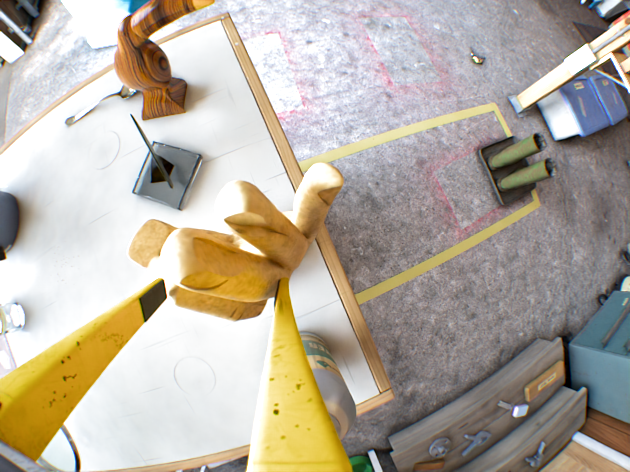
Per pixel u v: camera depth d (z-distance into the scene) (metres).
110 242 0.362
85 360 0.073
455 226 1.299
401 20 1.362
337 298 0.384
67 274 0.352
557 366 1.086
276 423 0.052
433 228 1.288
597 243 1.402
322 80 1.291
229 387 0.365
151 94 0.335
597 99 1.185
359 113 1.294
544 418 1.008
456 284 1.282
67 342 0.071
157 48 0.260
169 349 0.361
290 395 0.061
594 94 1.188
